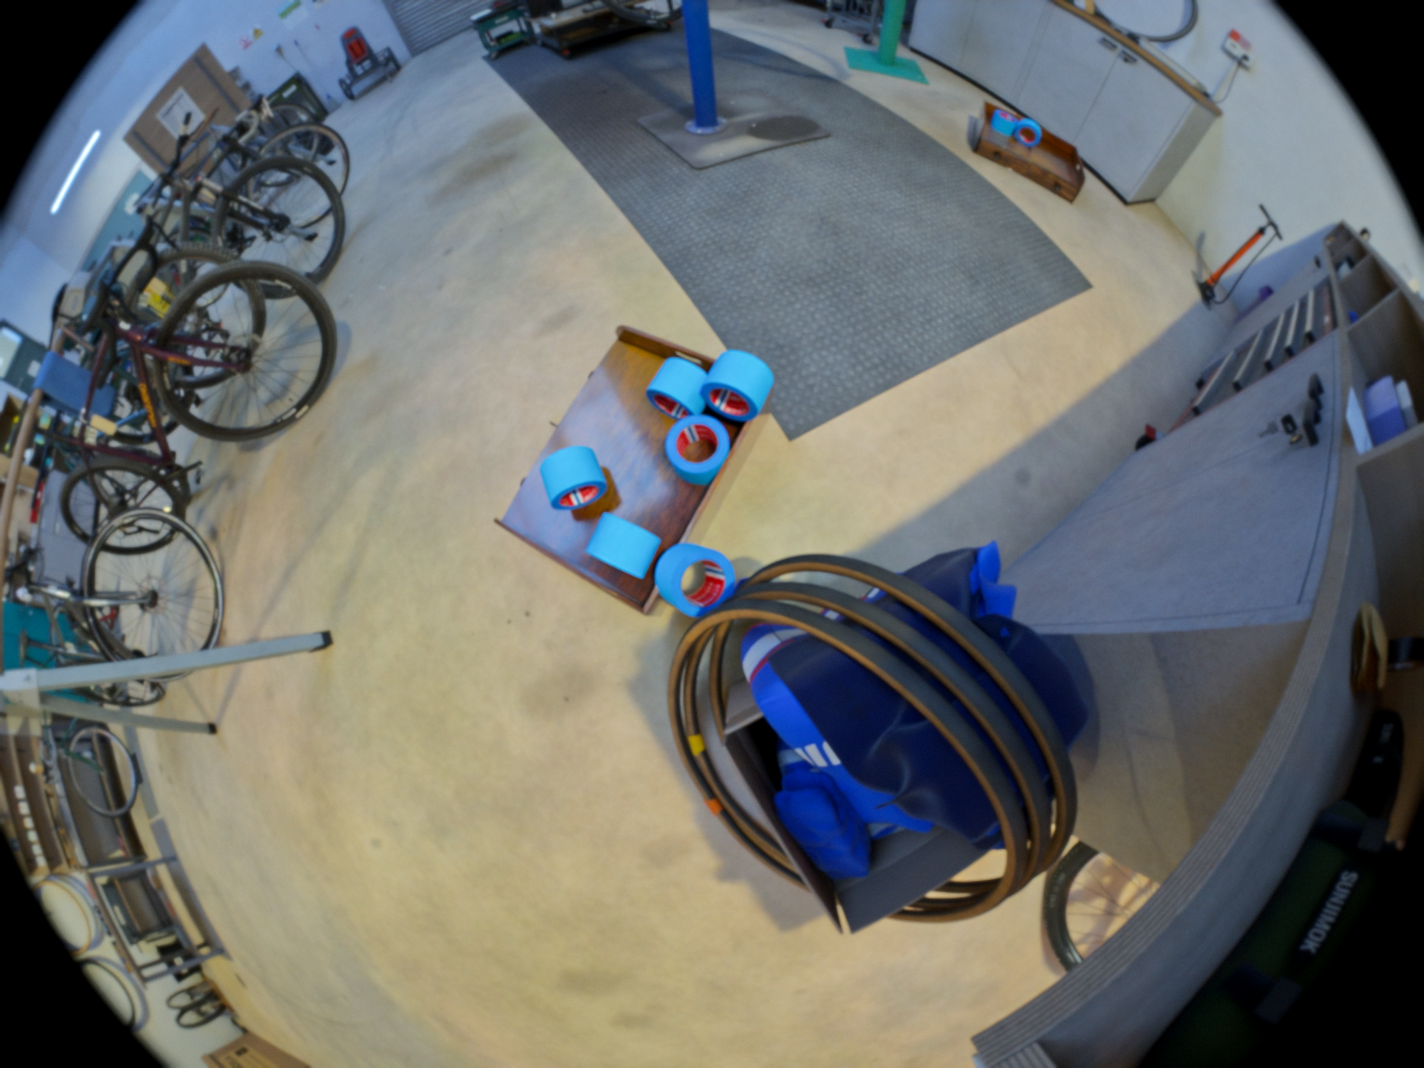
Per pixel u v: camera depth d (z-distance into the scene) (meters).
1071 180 1.042
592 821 0.810
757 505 0.938
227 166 1.783
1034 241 1.068
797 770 0.479
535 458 1.003
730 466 0.823
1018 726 0.330
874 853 0.525
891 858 0.490
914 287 1.037
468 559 0.962
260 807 0.826
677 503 0.851
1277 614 0.116
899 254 1.067
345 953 0.683
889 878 0.448
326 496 1.047
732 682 0.862
